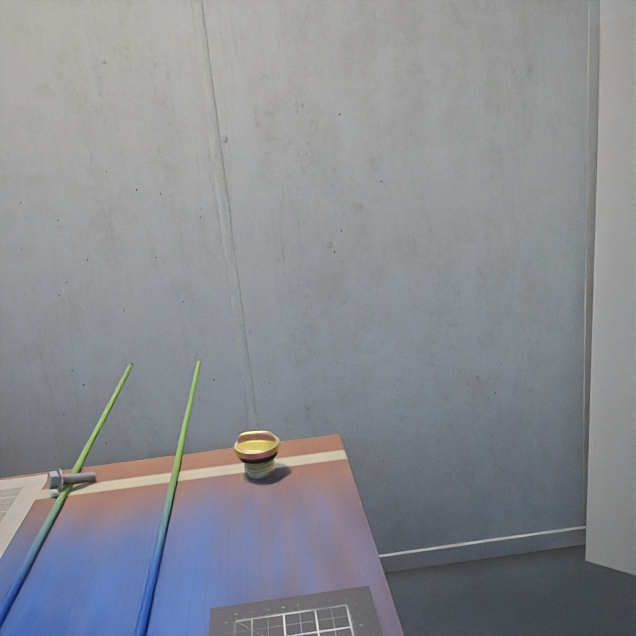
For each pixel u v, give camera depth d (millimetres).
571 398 1707
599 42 1480
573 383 1696
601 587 1644
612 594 1616
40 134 1432
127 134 1447
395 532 1765
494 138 1518
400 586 1724
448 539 1785
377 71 1458
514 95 1496
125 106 1432
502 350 1656
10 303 1521
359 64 1451
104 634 538
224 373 1609
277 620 530
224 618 539
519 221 1573
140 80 1421
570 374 1689
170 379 1601
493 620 1573
